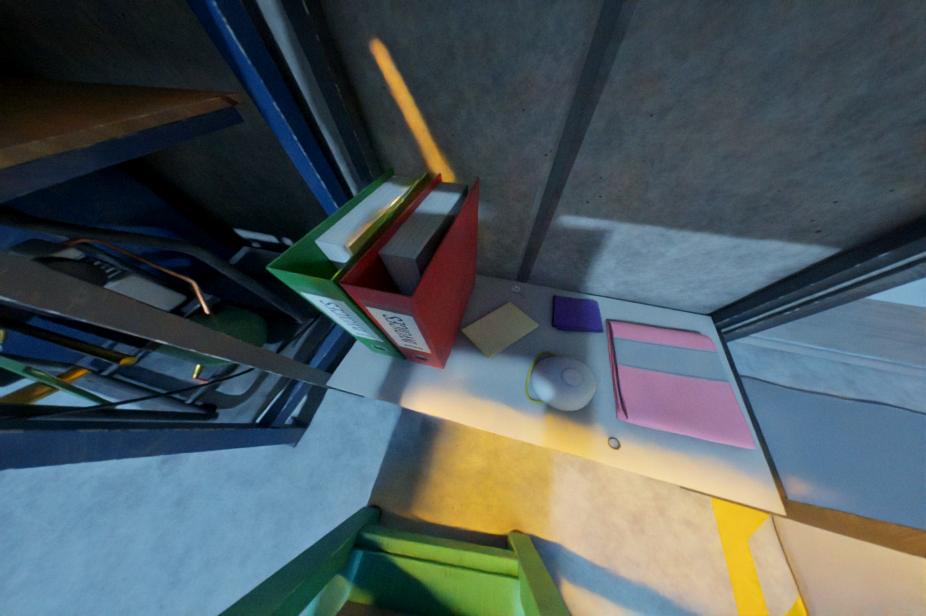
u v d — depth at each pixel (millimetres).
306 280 238
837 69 225
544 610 265
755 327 569
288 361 362
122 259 586
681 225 398
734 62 237
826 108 248
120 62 393
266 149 474
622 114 293
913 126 244
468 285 522
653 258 472
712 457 386
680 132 294
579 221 440
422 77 310
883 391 652
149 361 566
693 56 240
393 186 370
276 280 734
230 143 484
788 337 709
